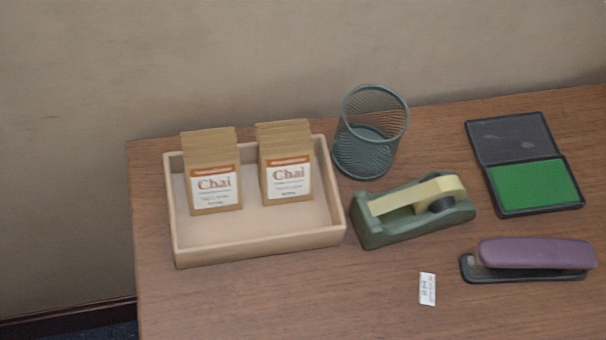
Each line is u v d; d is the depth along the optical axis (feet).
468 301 2.662
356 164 2.908
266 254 2.659
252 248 2.579
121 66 2.575
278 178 2.684
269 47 2.642
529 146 3.028
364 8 2.557
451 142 3.016
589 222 2.879
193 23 2.446
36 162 3.026
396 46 2.799
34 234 3.604
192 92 2.796
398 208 2.752
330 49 2.728
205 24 2.462
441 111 3.094
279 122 2.680
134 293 4.621
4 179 3.096
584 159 3.029
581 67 3.231
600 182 2.978
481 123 3.067
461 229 2.811
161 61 2.592
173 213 2.557
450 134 3.037
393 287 2.662
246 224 2.717
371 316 2.598
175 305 2.555
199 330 2.517
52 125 2.814
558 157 2.985
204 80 2.742
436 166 2.949
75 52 2.464
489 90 3.244
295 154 2.645
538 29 2.900
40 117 2.753
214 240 2.672
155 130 2.984
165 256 2.644
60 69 2.528
